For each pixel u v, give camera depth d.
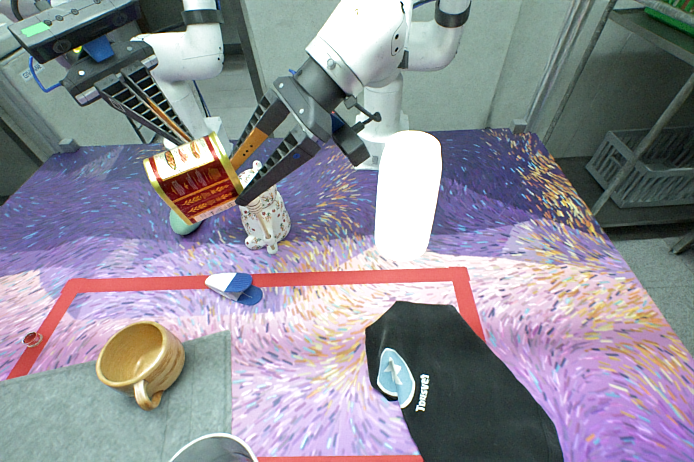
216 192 0.382
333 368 0.462
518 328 0.489
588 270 0.550
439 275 0.556
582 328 0.485
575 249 0.580
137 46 0.411
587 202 1.488
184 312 0.530
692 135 1.476
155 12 2.970
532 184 0.697
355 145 0.402
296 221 0.655
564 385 0.434
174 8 2.954
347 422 0.417
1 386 0.463
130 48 0.407
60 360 0.486
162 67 0.591
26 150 1.411
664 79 1.499
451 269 0.563
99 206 0.710
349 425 0.414
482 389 0.420
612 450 0.386
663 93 1.552
